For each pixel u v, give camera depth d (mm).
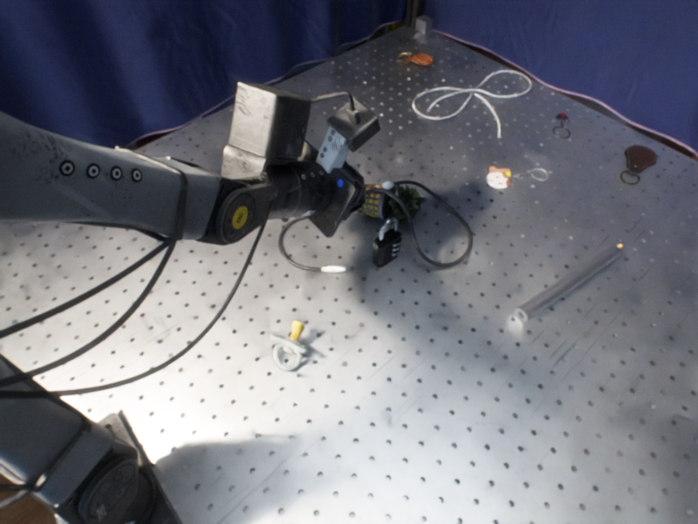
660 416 502
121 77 705
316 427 492
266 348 549
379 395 514
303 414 501
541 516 442
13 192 202
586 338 560
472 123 822
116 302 587
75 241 649
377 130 486
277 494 452
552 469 468
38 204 215
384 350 548
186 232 325
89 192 238
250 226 395
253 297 593
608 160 765
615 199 706
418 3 987
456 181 729
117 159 254
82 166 228
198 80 784
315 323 570
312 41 910
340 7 916
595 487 462
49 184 216
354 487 457
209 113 1657
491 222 675
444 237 657
